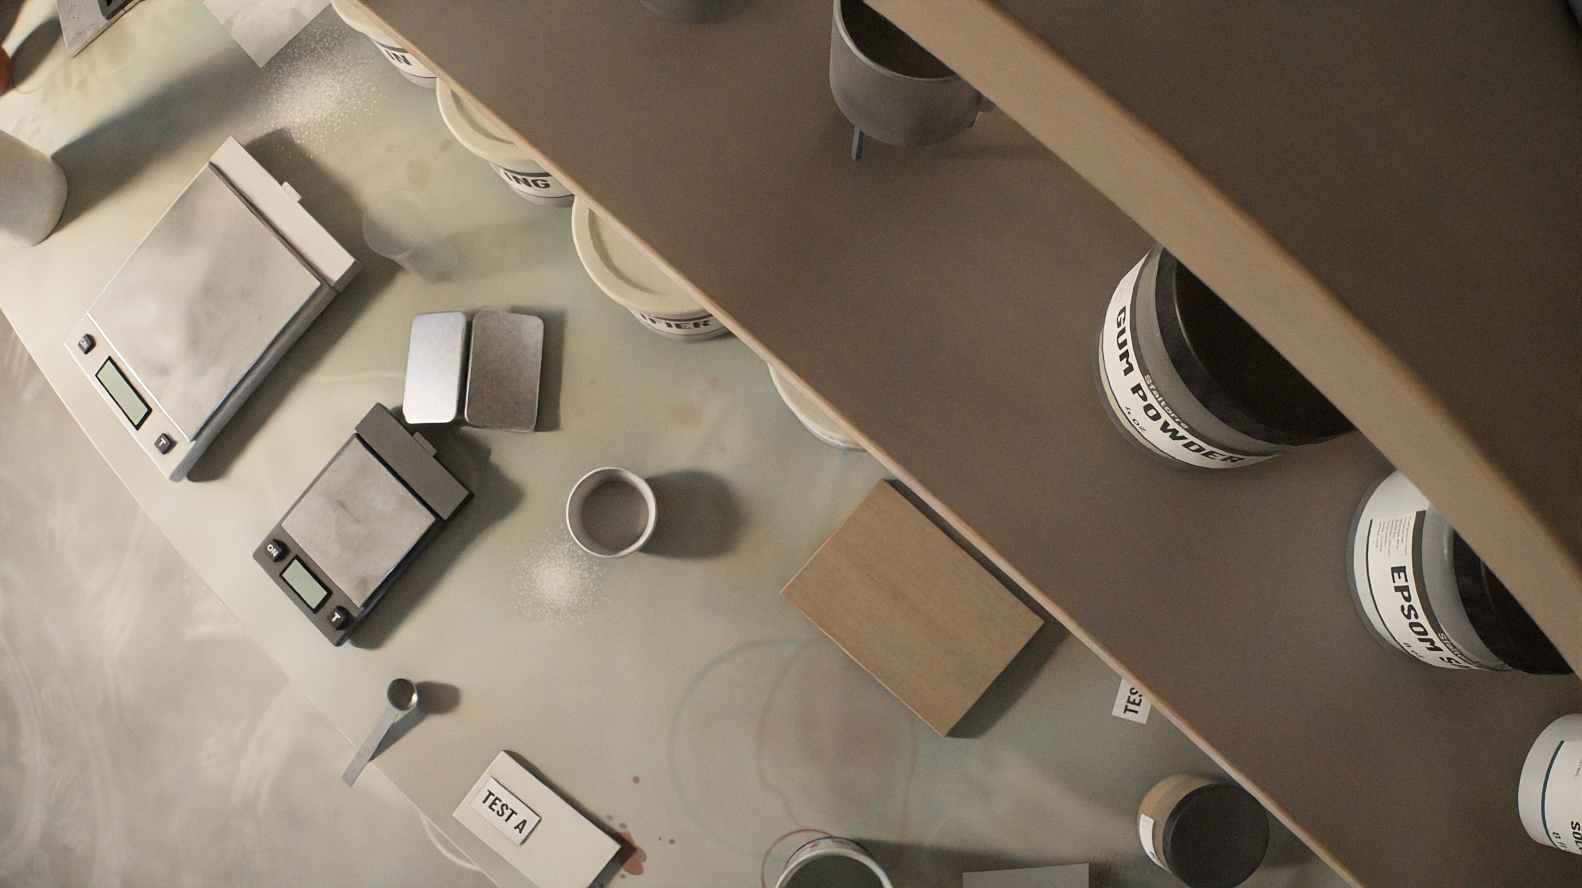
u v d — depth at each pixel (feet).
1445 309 0.344
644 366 2.949
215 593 2.874
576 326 2.963
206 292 2.882
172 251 2.899
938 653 2.814
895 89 1.074
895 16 0.408
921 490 1.268
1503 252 0.347
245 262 2.892
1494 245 0.347
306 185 3.022
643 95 1.320
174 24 3.104
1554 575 0.346
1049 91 0.373
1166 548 1.250
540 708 2.836
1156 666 1.233
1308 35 0.356
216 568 2.881
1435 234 0.347
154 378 2.851
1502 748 1.214
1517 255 0.346
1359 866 1.198
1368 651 1.232
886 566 2.842
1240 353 0.961
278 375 2.950
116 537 5.843
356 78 3.063
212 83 3.071
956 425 1.268
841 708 2.836
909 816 2.800
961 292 1.288
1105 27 0.356
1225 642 1.235
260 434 2.929
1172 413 1.084
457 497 2.838
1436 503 0.386
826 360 1.278
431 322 2.896
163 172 3.034
